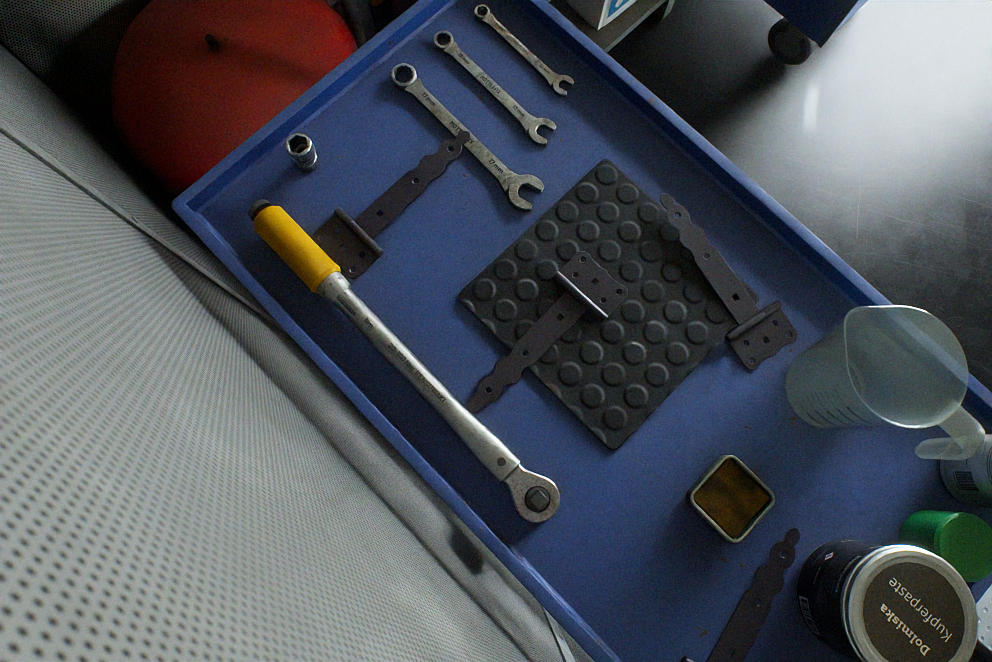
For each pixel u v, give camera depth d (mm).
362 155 658
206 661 158
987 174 1628
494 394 599
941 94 1678
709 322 619
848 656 523
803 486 590
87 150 805
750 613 564
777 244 642
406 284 628
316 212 643
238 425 365
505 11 697
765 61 1692
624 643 559
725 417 603
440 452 593
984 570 529
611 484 588
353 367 609
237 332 650
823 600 522
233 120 949
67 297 290
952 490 583
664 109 649
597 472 591
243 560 225
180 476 237
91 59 1079
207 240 612
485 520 579
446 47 678
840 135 1647
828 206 1603
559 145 663
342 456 583
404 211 645
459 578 584
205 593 185
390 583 367
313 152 628
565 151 661
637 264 631
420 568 473
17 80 766
